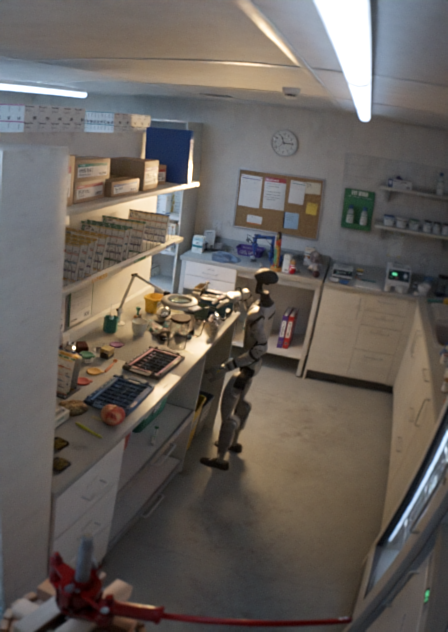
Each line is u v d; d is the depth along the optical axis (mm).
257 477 2688
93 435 1803
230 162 4734
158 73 2468
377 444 2831
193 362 2439
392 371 3470
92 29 1327
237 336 4469
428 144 3604
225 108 4686
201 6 931
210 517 2356
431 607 678
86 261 2151
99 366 2385
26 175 1133
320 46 1143
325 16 610
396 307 3436
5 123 2258
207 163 4866
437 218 3621
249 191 4652
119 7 1022
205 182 4903
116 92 4624
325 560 1840
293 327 4214
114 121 2841
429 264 3701
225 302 2844
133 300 3202
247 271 4170
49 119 2346
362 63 915
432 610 659
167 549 2119
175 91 3801
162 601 1741
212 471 2797
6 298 1137
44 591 1024
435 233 3541
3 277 1118
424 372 2350
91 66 2367
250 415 3447
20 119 2208
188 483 2690
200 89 3316
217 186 4839
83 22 1230
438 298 3275
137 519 2287
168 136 2981
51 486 1486
